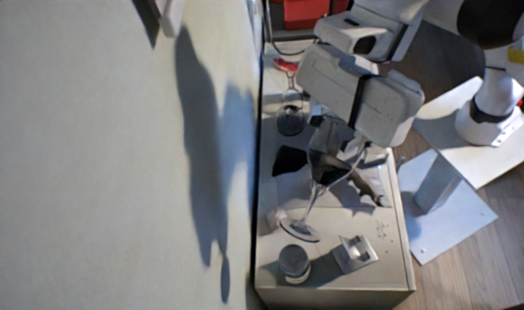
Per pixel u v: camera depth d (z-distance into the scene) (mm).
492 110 1085
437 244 1668
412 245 1680
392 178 1023
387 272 894
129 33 327
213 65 634
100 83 277
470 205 1742
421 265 1632
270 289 922
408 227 1725
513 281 1558
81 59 254
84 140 255
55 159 224
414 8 432
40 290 207
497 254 1623
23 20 200
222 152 681
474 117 1147
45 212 213
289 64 1285
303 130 1142
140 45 348
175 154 432
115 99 299
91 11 267
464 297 1550
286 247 856
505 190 1770
